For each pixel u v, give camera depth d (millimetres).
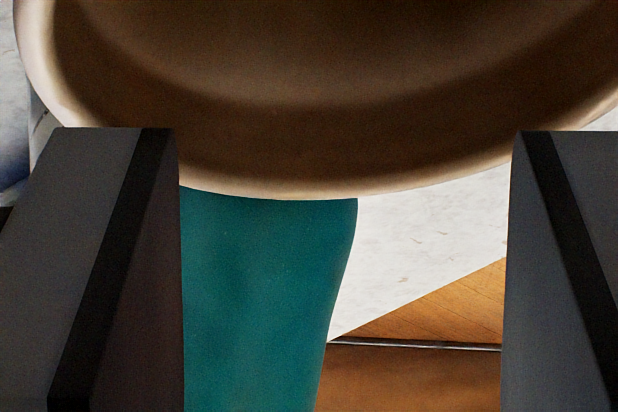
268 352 324
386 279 555
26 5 249
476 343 2693
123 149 91
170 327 95
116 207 82
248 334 322
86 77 279
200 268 326
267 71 312
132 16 294
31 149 380
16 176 472
